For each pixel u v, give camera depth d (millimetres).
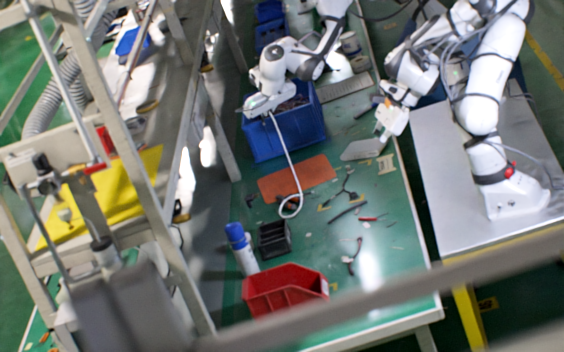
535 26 7471
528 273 4803
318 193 4243
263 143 4693
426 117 4416
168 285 3229
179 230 4377
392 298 1147
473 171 3495
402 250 3624
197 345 1169
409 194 3965
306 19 6422
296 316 1155
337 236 3873
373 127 4632
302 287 3565
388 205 3947
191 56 4433
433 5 4095
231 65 6129
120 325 1151
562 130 5923
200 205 4540
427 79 3637
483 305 4706
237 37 6531
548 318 4452
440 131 4248
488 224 3484
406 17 8623
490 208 3500
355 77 5239
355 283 3541
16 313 6279
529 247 1127
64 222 3383
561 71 6635
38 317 4129
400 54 3617
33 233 3396
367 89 5054
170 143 3685
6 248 7234
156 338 1148
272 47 3872
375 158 4346
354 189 4163
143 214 3219
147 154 3665
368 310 1152
